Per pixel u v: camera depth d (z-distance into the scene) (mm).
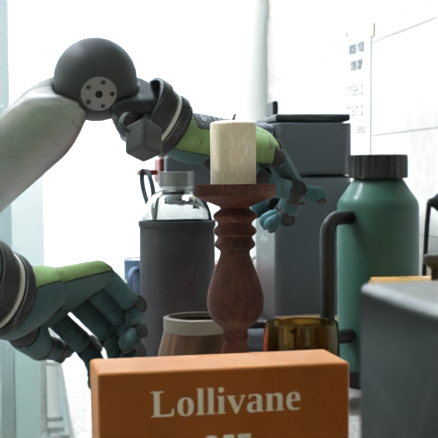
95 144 2429
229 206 901
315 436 540
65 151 929
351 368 1165
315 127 1387
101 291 784
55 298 703
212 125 903
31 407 2432
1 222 2399
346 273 1166
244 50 2476
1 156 914
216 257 2488
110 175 2438
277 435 536
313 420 540
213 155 903
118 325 799
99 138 2430
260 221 1018
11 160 915
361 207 1148
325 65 1987
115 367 533
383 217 1141
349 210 1153
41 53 2399
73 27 2408
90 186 2432
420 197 1511
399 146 1594
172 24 2445
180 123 934
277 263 1392
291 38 2241
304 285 1395
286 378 536
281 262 1391
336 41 1912
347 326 1167
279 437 536
